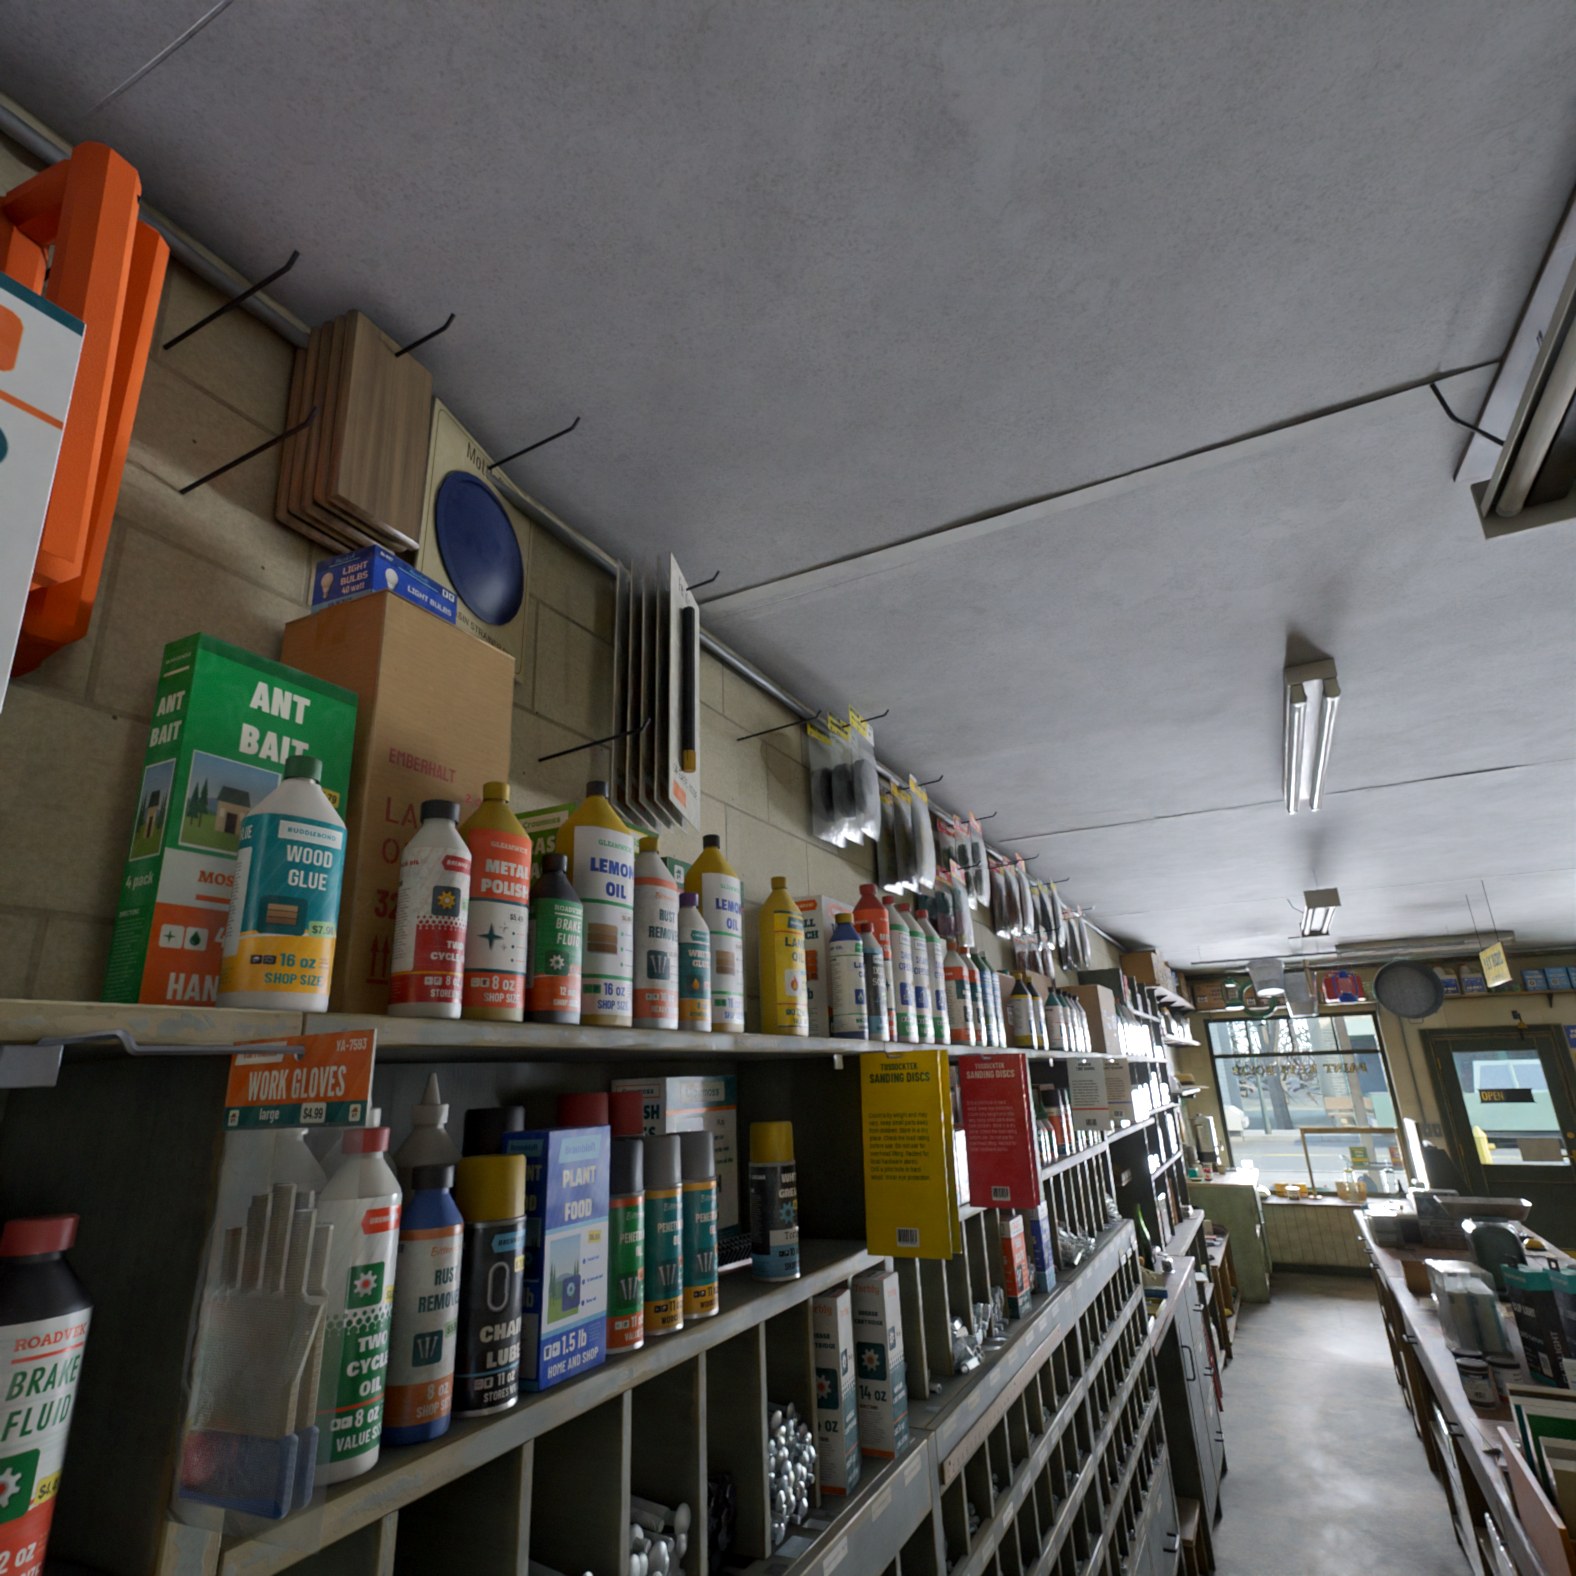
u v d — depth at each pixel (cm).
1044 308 122.5
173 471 102.6
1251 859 456.2
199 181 102.1
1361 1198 896.6
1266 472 158.4
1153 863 456.7
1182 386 137.6
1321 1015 975.0
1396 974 720.4
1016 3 88.3
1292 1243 890.9
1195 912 606.9
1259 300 123.1
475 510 133.9
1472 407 145.4
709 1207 113.5
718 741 203.0
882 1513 127.3
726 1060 162.6
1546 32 93.7
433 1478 72.5
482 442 143.1
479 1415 79.7
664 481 153.7
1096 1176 328.6
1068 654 223.7
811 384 133.8
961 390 136.2
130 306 83.3
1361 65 95.4
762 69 92.8
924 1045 186.6
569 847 105.8
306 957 69.7
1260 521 172.5
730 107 96.1
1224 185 107.0
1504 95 99.3
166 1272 61.8
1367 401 142.8
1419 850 450.2
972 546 176.3
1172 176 105.6
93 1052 63.1
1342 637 221.2
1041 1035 290.1
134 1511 57.6
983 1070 199.7
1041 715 261.3
